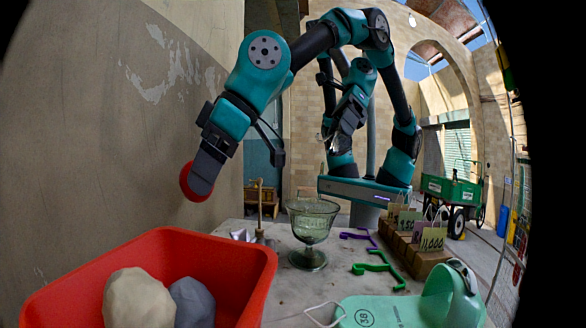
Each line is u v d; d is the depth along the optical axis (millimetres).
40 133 71
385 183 608
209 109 244
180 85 317
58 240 105
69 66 89
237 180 680
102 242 174
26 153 54
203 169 232
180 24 273
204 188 240
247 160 3400
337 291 208
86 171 147
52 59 59
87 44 104
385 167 620
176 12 251
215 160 232
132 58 188
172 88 295
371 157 743
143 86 225
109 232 187
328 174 881
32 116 54
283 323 170
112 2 112
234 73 233
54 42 52
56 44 56
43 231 83
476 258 871
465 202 1348
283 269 267
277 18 1721
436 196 1887
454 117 2644
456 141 2852
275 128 3119
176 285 136
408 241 227
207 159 230
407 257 216
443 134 3584
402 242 239
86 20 85
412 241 219
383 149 2716
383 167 639
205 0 333
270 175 3323
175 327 108
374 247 290
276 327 165
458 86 2158
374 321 131
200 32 348
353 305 157
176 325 109
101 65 138
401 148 558
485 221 1487
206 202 463
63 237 112
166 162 305
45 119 75
